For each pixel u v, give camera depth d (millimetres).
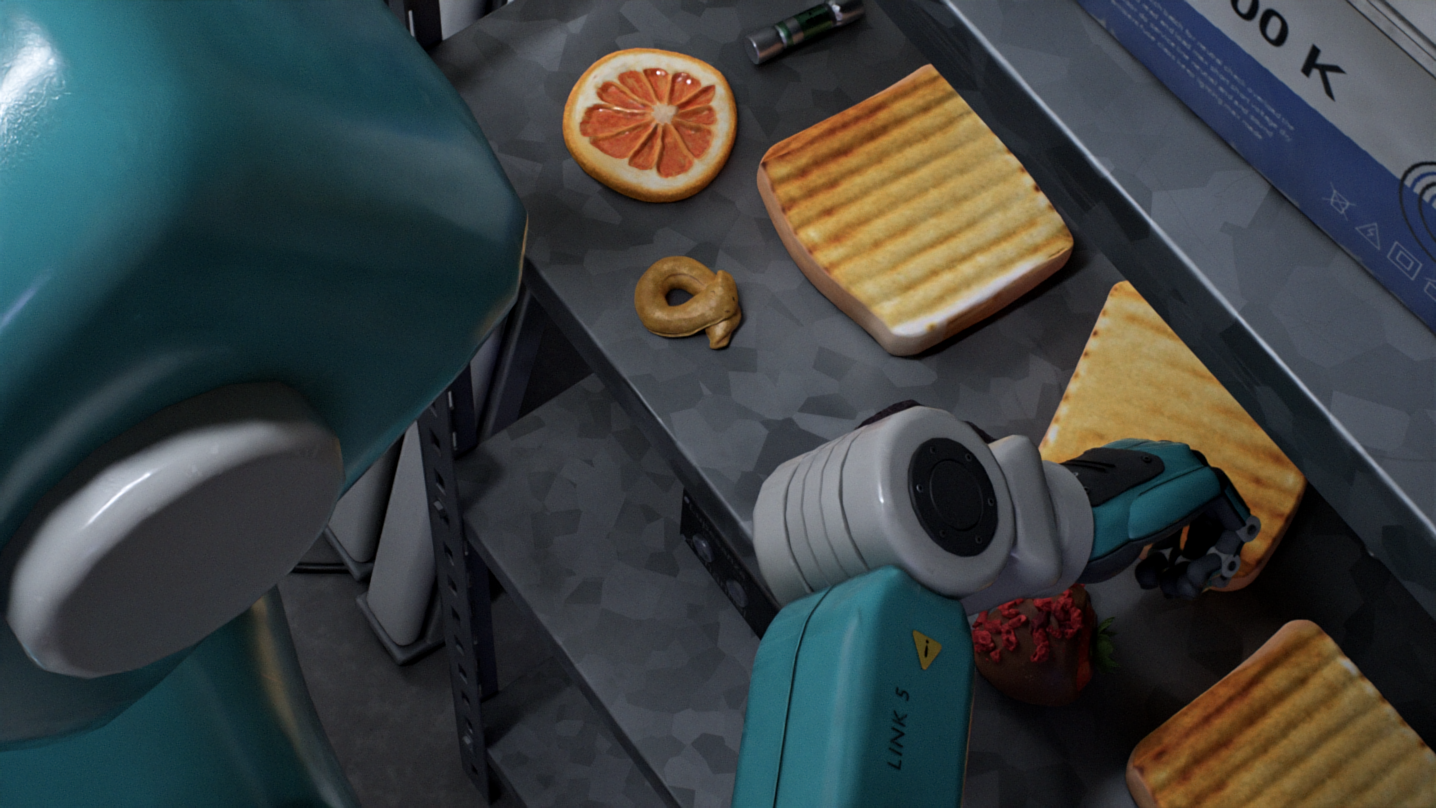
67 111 278
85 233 280
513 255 354
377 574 1877
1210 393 1001
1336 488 586
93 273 283
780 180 1039
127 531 306
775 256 1048
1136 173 600
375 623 1922
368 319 329
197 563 324
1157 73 609
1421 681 974
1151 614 982
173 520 311
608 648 1394
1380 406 575
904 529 728
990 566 747
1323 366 579
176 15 294
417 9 1063
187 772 432
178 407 311
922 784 706
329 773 469
